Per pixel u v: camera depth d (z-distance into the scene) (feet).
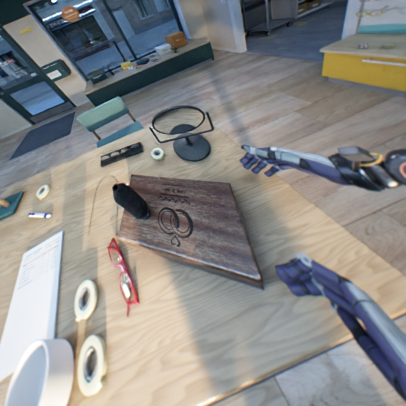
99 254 1.419
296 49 6.602
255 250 1.113
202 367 0.835
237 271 0.892
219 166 1.707
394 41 3.371
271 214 1.240
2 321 1.270
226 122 4.611
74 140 6.749
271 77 5.627
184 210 1.237
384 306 0.802
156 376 0.858
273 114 4.264
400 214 2.153
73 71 9.044
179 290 1.082
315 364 1.572
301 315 0.859
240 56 7.892
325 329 0.806
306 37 7.159
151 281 1.165
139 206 1.172
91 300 1.158
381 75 3.453
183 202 1.289
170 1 8.941
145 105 7.124
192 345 0.897
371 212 2.256
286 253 1.054
